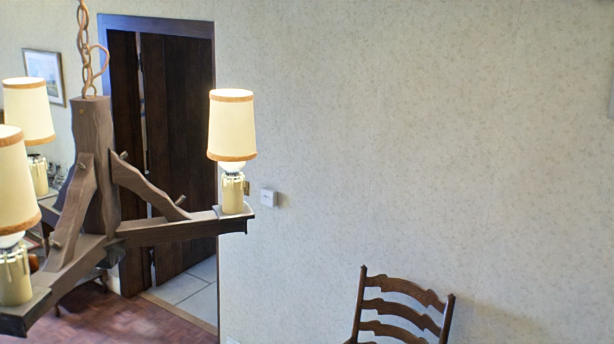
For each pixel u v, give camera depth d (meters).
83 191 0.732
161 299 3.734
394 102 2.099
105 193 0.777
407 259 2.237
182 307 3.656
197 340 3.310
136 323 3.454
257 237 2.789
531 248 1.897
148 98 3.455
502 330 2.042
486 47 1.830
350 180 2.323
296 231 2.602
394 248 2.265
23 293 0.600
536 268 1.902
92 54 3.289
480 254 2.026
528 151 1.825
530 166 1.832
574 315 1.852
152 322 3.473
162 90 3.547
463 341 2.162
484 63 1.847
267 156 2.604
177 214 0.850
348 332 2.545
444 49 1.924
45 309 0.645
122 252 0.825
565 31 1.663
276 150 2.556
